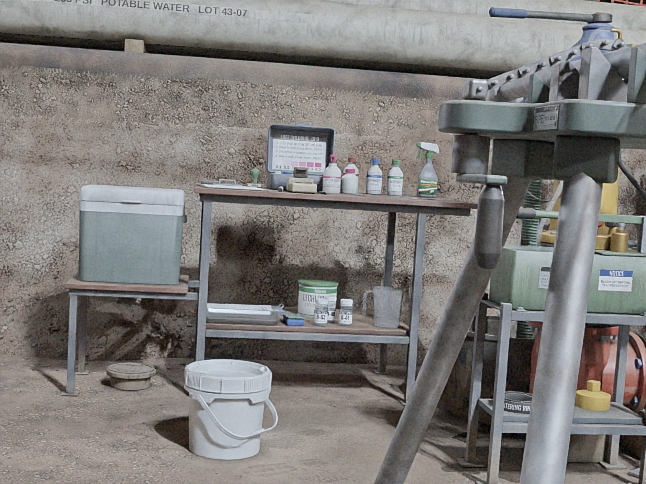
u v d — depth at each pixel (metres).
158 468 2.640
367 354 4.249
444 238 4.542
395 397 3.641
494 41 4.948
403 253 4.507
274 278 4.382
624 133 0.761
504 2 5.450
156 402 3.344
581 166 0.790
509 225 0.983
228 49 4.903
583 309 0.761
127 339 4.042
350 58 4.977
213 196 3.367
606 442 2.936
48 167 4.353
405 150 4.603
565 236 0.778
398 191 3.885
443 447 3.015
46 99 4.387
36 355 3.946
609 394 2.807
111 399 3.349
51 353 3.951
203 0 4.744
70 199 4.362
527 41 4.972
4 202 4.274
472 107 0.839
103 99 4.421
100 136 4.415
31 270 4.206
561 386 0.738
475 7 5.414
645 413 2.700
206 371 2.900
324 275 4.415
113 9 4.664
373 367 4.164
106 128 4.418
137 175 4.458
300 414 3.305
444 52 4.942
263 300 4.331
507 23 4.988
